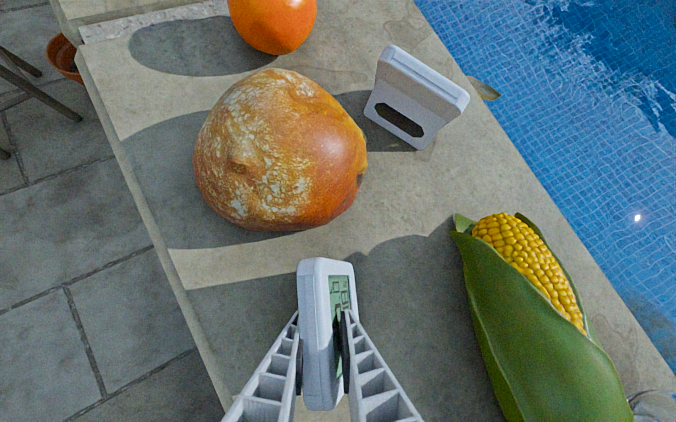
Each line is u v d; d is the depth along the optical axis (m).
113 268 0.928
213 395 0.884
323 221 0.160
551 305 0.133
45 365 0.826
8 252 0.885
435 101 0.166
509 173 0.224
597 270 0.215
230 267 0.165
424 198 0.203
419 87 0.161
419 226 0.196
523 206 0.218
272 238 0.175
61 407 0.808
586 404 0.123
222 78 0.199
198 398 0.875
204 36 0.205
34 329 0.845
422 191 0.204
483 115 0.236
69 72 0.903
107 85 0.181
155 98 0.185
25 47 1.075
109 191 0.991
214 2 0.220
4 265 0.874
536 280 0.141
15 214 0.917
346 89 0.217
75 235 0.933
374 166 0.203
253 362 0.154
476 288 0.161
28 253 0.895
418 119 0.193
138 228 0.976
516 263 0.146
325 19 0.232
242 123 0.128
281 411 0.074
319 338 0.107
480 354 0.179
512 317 0.140
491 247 0.147
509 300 0.142
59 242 0.919
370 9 0.245
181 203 0.170
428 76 0.156
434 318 0.180
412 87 0.167
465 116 0.232
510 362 0.141
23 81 0.852
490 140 0.230
